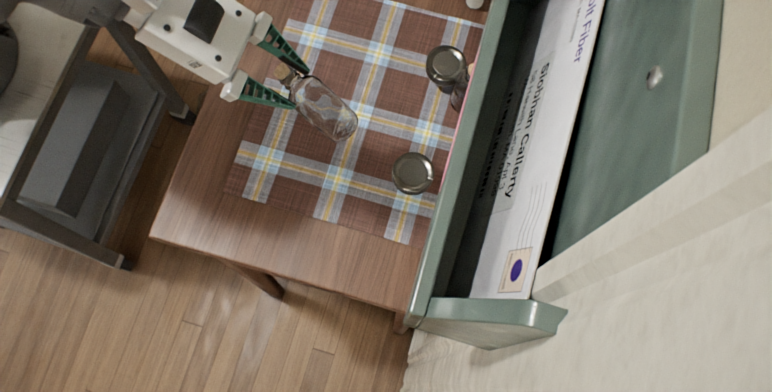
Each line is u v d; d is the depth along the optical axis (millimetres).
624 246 198
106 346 1554
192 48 530
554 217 349
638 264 196
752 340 115
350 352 1553
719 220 147
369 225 825
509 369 331
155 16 513
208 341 1559
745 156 132
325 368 1541
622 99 276
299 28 912
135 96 1516
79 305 1584
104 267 1613
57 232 1233
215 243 819
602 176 274
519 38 469
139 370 1537
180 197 837
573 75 361
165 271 1611
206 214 830
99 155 1446
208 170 849
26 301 1585
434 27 914
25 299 1587
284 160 851
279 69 588
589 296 238
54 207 1329
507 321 272
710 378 127
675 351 147
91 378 1531
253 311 1582
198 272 1610
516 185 374
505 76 460
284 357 1549
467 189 434
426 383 836
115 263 1521
